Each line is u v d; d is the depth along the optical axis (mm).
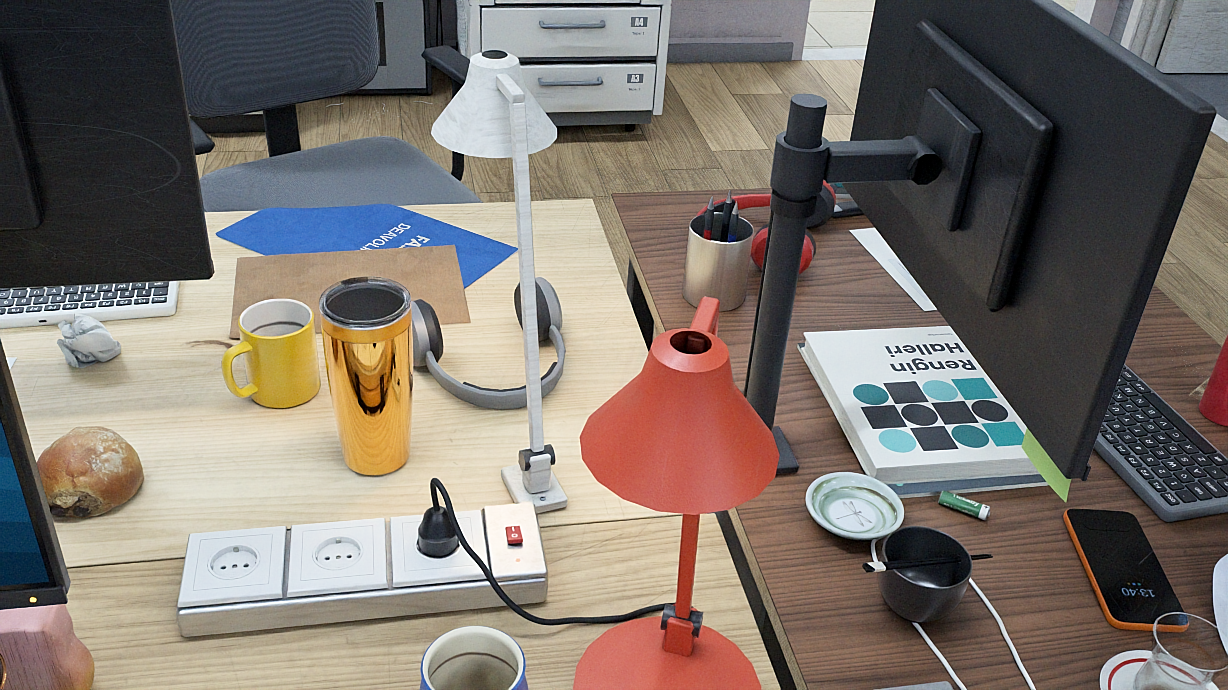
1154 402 1331
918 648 1028
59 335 1383
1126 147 845
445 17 4037
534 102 1087
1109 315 877
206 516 1143
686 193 1743
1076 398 926
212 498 1165
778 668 1670
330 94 2436
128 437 1235
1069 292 927
